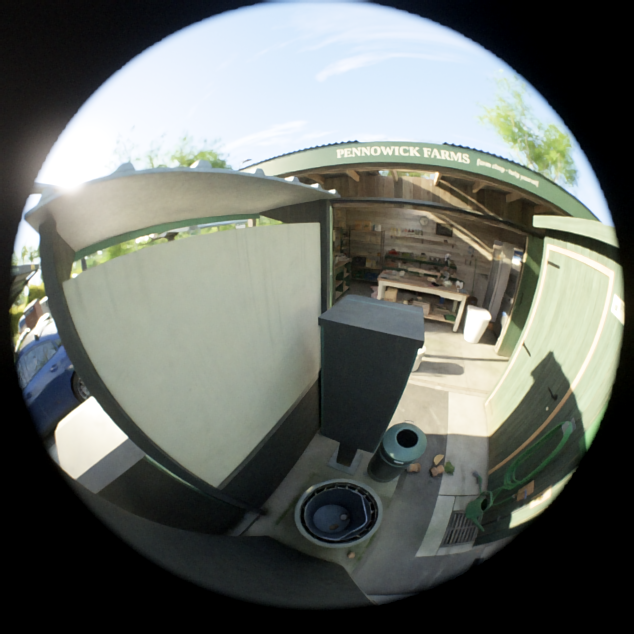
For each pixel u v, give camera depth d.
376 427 0.819
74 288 0.141
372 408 0.779
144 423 0.284
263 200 0.733
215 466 0.501
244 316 0.591
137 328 0.289
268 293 0.678
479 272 4.338
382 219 5.282
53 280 0.080
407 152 1.309
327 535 0.526
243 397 0.634
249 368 0.647
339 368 0.776
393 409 0.724
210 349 0.486
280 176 2.123
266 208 0.975
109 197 0.168
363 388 0.757
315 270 0.959
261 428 0.759
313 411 1.370
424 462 1.192
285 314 0.797
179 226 0.693
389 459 0.896
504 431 0.930
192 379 0.434
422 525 0.589
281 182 0.498
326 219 0.888
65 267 0.153
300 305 0.892
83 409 0.268
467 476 0.873
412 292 5.184
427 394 1.979
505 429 0.930
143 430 0.276
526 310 1.840
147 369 0.312
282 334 0.803
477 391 1.814
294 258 0.779
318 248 0.943
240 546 0.246
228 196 0.535
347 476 1.206
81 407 0.280
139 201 0.273
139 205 0.296
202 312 0.448
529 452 0.408
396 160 1.399
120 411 0.210
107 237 0.378
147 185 0.222
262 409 0.750
